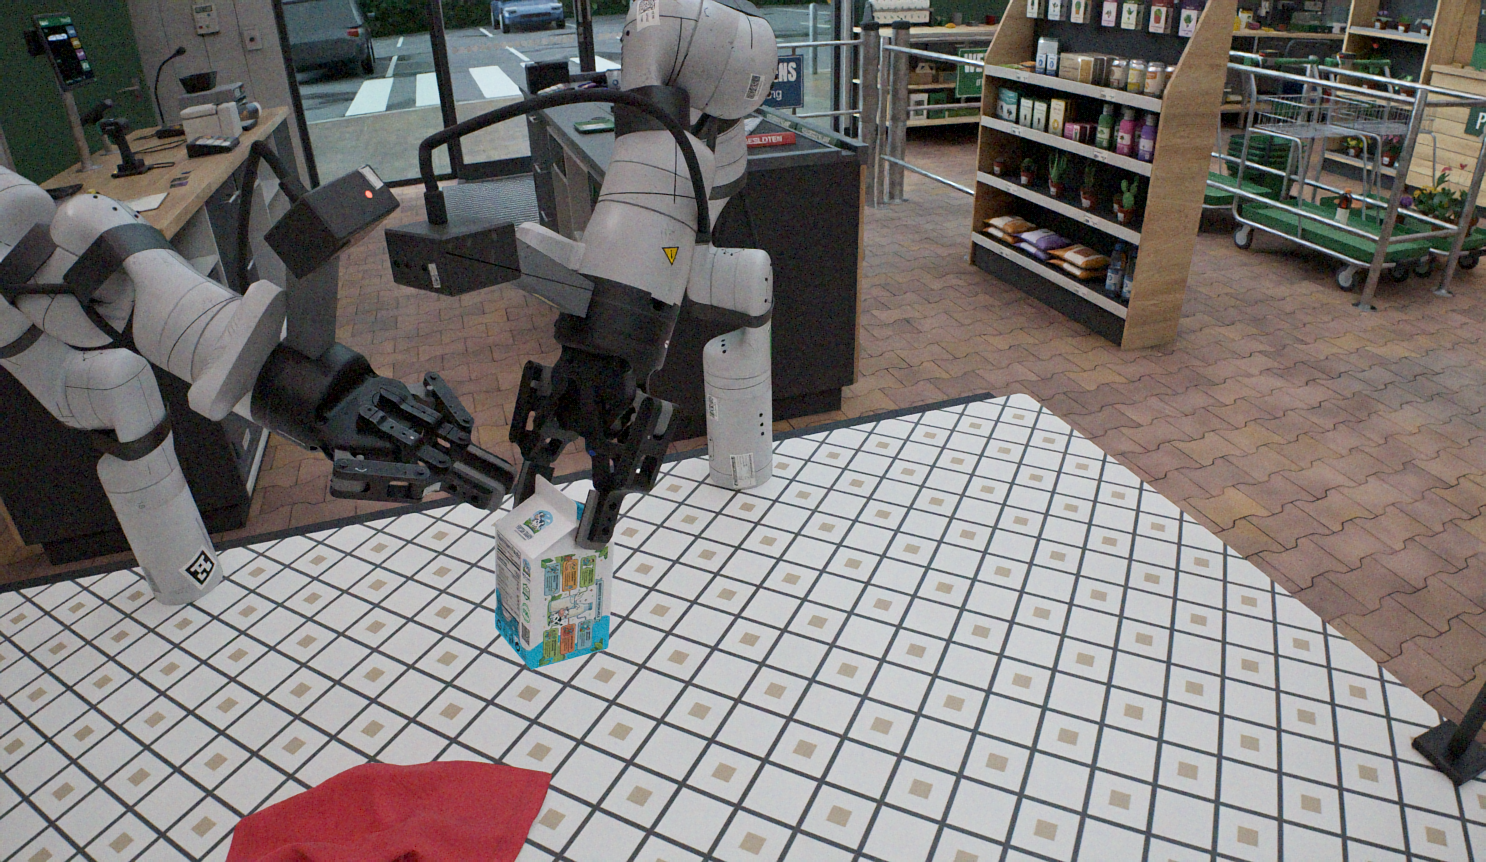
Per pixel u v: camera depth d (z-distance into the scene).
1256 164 4.762
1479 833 0.659
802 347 2.749
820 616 0.973
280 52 5.509
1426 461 2.515
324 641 0.956
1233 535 2.243
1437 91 3.614
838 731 0.827
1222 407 2.873
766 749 0.811
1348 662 0.857
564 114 3.292
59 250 0.511
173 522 0.972
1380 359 3.180
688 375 2.662
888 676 0.888
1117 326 3.321
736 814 0.748
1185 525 1.090
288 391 0.522
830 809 0.749
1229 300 3.752
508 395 3.135
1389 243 3.498
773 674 0.897
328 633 0.968
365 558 1.093
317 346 0.527
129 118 4.999
